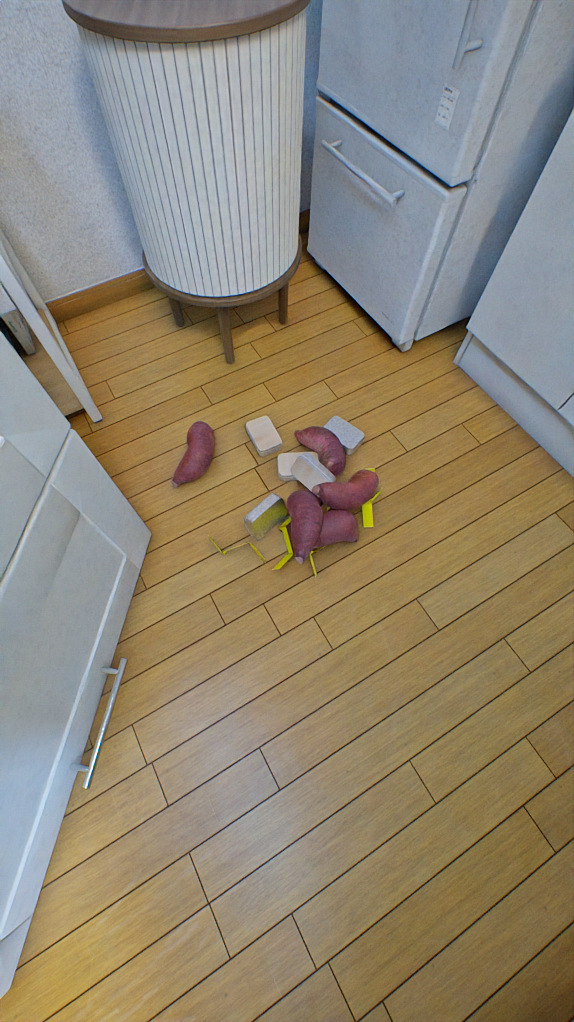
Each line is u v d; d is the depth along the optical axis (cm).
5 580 47.6
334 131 93.5
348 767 71.8
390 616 82.8
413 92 73.0
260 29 56.7
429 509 92.9
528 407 97.9
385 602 84.0
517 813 68.7
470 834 67.6
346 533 83.6
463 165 72.6
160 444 101.3
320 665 79.0
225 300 91.0
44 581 54.7
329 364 111.8
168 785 71.0
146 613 83.7
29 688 55.7
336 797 70.0
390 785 70.6
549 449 98.1
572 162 66.6
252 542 90.0
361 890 64.7
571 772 71.1
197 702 76.5
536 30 60.0
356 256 106.6
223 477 97.1
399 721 74.7
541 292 80.5
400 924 63.0
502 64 61.5
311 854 66.7
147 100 62.4
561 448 95.1
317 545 84.0
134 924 63.3
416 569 86.9
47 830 64.4
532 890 64.5
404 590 85.0
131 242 113.2
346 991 59.9
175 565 87.9
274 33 59.1
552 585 85.1
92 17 56.0
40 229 100.5
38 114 84.8
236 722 75.0
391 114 78.8
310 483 90.9
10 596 48.5
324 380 109.4
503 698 76.2
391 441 100.8
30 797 59.5
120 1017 59.1
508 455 98.7
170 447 100.9
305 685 77.5
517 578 85.8
